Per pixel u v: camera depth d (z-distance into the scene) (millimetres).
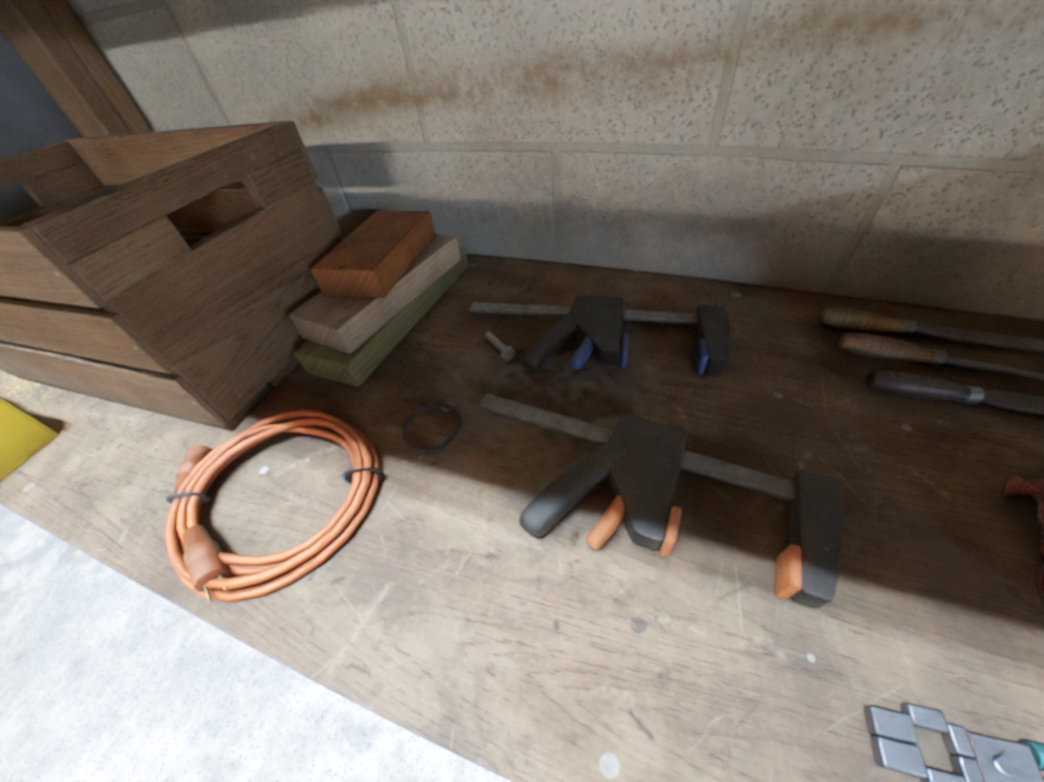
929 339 445
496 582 300
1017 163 371
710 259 552
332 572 314
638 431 359
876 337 420
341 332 425
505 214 606
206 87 605
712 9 366
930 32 330
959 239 432
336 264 442
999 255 429
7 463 411
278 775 359
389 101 531
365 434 413
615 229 567
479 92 490
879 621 258
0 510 597
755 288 540
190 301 365
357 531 337
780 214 479
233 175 382
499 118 506
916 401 384
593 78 441
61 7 557
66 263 278
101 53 618
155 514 363
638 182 509
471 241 664
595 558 306
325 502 359
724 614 271
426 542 326
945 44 331
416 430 411
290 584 309
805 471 317
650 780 216
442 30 452
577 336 485
